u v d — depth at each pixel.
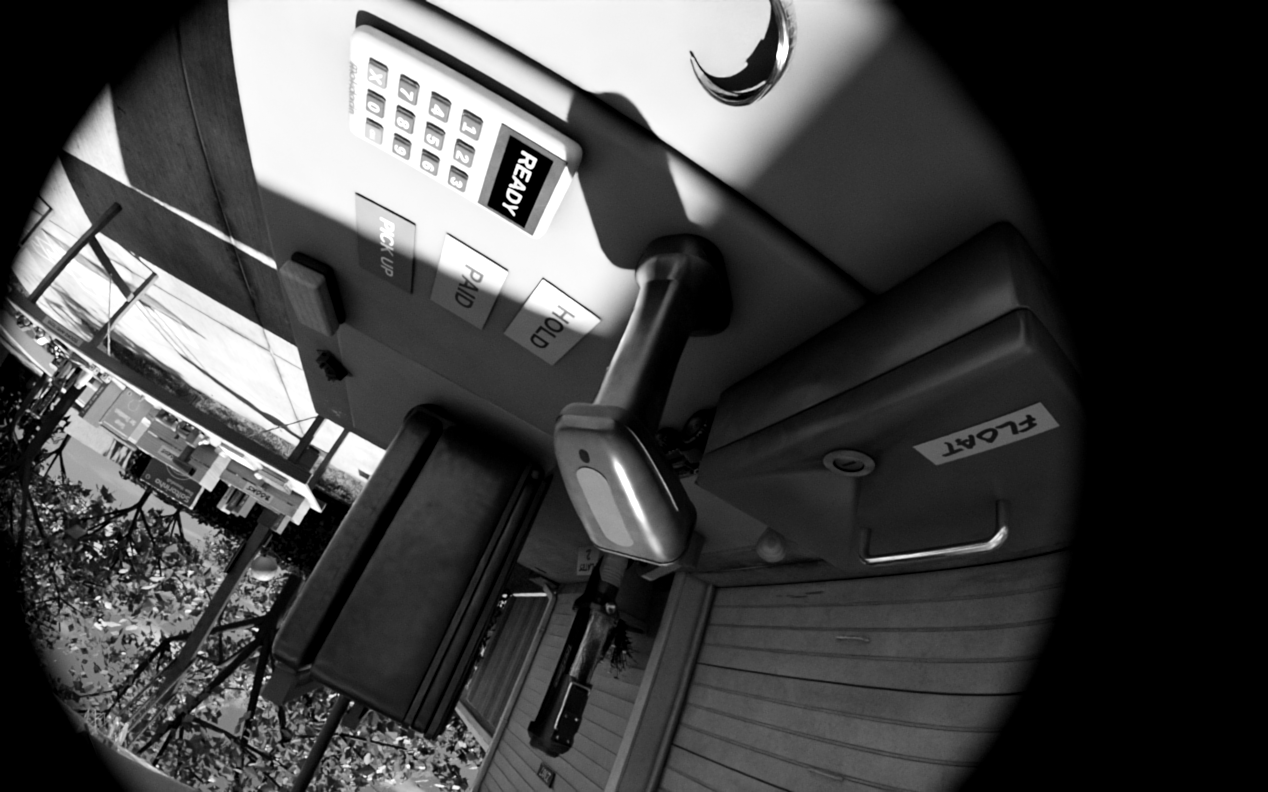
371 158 0.360
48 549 6.963
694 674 3.074
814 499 0.335
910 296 0.255
